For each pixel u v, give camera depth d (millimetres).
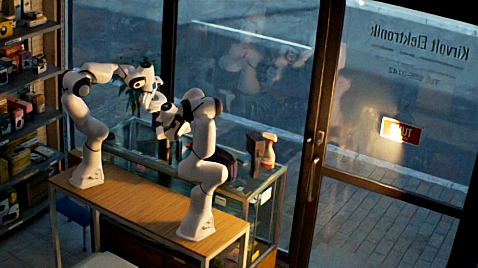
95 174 3790
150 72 3768
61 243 4679
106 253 4214
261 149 3781
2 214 4547
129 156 4009
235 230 3483
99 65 3544
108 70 3578
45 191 4991
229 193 3700
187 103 3223
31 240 4667
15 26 4375
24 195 4820
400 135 3660
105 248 4449
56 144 5322
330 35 3683
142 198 3705
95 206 3619
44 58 4568
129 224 3501
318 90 3826
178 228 3441
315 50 3871
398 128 3652
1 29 4099
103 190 3746
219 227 3498
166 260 4191
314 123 3914
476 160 3469
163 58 4472
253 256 4000
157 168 3920
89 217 4412
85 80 3451
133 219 3497
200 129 3204
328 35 3689
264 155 3954
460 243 3680
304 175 4073
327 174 4001
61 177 3838
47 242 4669
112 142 4137
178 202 3699
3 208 4538
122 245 4342
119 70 3775
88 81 3463
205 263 3266
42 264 4418
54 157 4903
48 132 5327
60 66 5028
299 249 4302
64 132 5279
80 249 4638
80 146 4761
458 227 3656
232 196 3696
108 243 4412
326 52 3732
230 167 3746
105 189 3759
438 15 3316
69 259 4511
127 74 3755
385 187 3824
